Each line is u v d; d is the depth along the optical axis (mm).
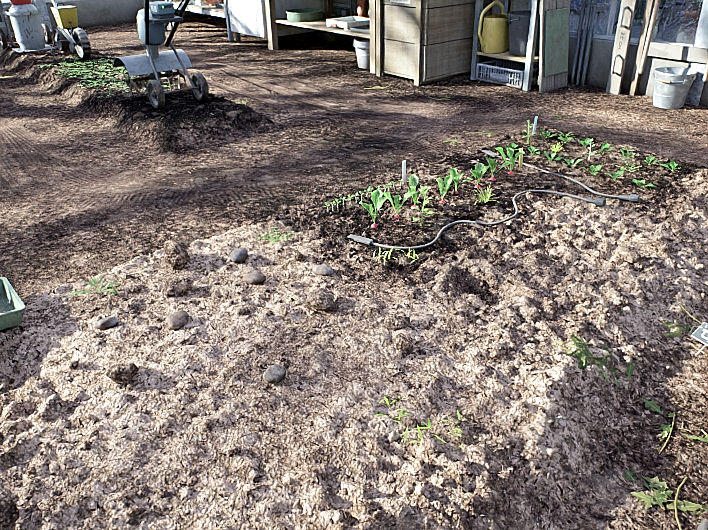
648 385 1468
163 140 3105
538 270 1819
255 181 2712
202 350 1466
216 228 2299
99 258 2100
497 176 2449
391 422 1252
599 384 1412
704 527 1123
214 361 1433
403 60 4335
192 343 1509
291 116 3640
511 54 4154
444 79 4411
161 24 3461
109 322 1556
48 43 5603
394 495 1115
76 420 1284
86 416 1276
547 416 1246
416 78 4259
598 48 4048
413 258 1874
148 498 1101
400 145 3118
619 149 2711
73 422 1286
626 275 1783
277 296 1688
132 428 1243
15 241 2235
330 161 2929
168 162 2959
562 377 1350
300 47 5719
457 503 1095
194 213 2424
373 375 1392
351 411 1282
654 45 3733
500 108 3700
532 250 1953
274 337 1509
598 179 2394
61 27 4926
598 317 1584
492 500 1103
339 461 1168
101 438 1238
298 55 5373
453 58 4349
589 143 2585
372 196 2071
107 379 1390
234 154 3045
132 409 1308
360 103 3875
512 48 4121
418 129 3356
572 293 1719
